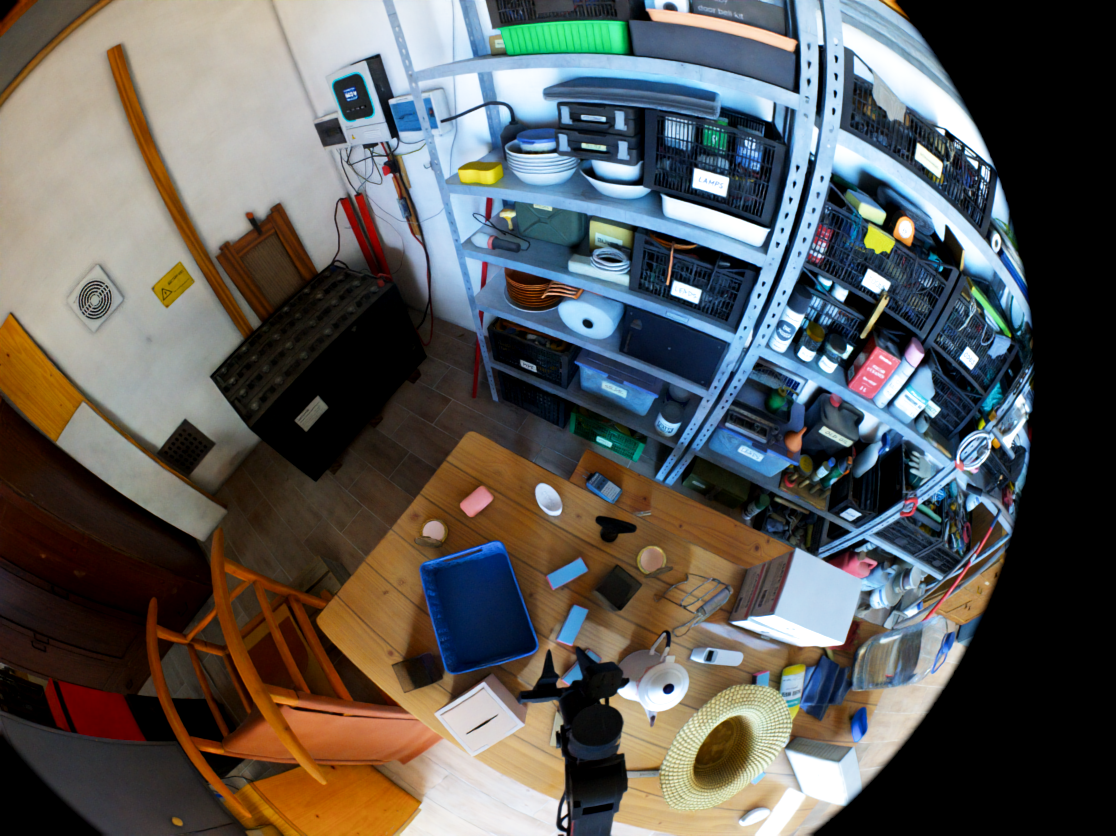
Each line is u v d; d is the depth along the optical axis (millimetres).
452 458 1021
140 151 968
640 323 992
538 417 1905
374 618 774
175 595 1321
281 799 453
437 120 1190
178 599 1337
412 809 696
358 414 1962
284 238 1810
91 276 1007
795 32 264
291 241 1855
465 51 942
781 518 1156
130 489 1376
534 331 1490
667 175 700
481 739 457
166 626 1275
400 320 1950
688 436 1178
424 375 2267
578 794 188
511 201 1392
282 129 1514
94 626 856
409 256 2204
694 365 958
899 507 494
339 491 1883
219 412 1905
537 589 748
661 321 938
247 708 723
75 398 1066
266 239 1743
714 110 458
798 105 292
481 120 1171
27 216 607
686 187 631
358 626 765
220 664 1290
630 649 598
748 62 310
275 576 1619
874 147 208
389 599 801
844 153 409
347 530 1729
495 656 661
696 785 257
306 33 1128
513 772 458
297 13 1025
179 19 697
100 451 1208
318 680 809
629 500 1134
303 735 614
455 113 1195
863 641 293
